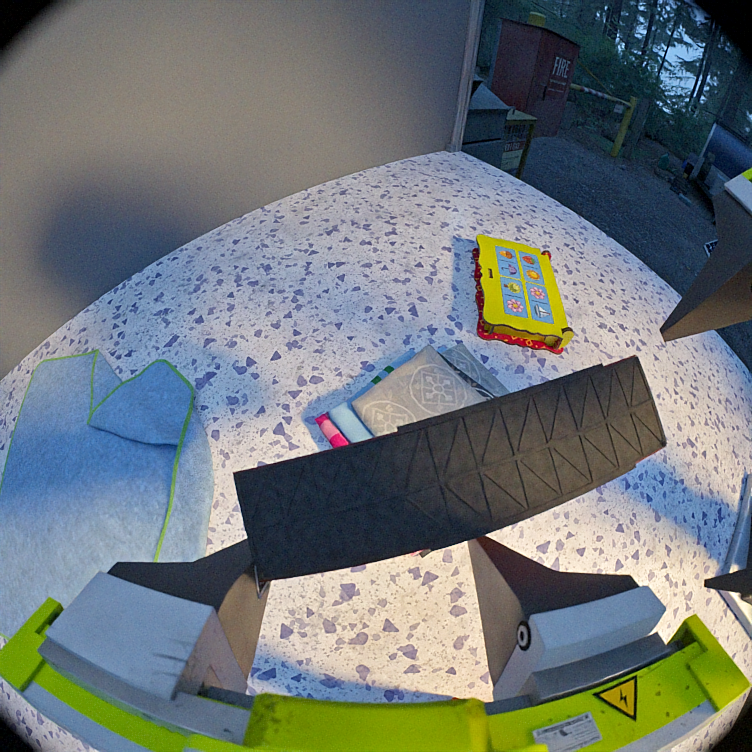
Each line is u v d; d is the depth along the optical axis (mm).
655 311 428
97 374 317
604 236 529
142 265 424
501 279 387
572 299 419
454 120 612
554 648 52
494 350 364
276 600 231
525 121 1282
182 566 81
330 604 232
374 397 302
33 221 248
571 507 275
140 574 71
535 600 69
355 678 199
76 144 231
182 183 382
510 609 74
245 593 84
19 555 203
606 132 4478
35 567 202
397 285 410
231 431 305
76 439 284
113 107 233
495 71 1333
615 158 3690
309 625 222
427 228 480
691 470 288
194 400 320
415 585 242
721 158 2816
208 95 307
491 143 1046
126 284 412
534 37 1011
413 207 512
